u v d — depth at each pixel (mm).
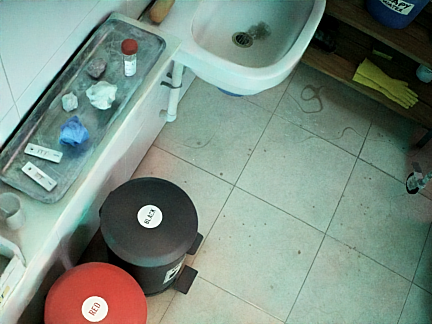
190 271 1808
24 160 906
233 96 2077
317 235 1910
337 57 2006
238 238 1897
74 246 1711
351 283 1860
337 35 2044
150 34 967
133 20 1008
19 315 1521
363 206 1951
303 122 2052
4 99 826
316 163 1998
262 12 1361
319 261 1880
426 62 1633
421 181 1851
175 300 1825
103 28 974
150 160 1979
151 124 1832
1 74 776
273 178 1972
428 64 1635
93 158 912
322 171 1989
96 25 990
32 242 865
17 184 889
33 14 760
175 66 1558
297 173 1982
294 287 1850
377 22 1674
